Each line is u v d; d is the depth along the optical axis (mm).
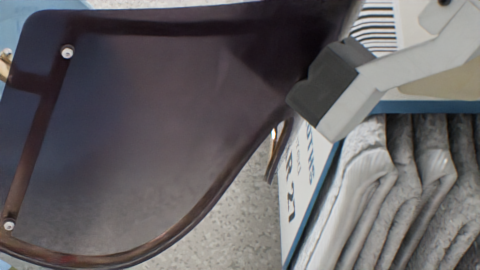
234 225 505
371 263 399
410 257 412
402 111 366
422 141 367
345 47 274
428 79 352
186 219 289
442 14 253
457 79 351
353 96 268
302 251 447
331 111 272
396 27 379
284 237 476
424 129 368
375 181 364
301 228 441
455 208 366
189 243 501
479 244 397
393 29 379
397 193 365
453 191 365
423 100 367
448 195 368
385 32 379
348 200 374
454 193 365
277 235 503
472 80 351
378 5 383
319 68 271
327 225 402
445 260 392
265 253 499
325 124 273
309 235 437
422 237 396
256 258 498
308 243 435
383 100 368
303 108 275
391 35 378
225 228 504
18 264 496
